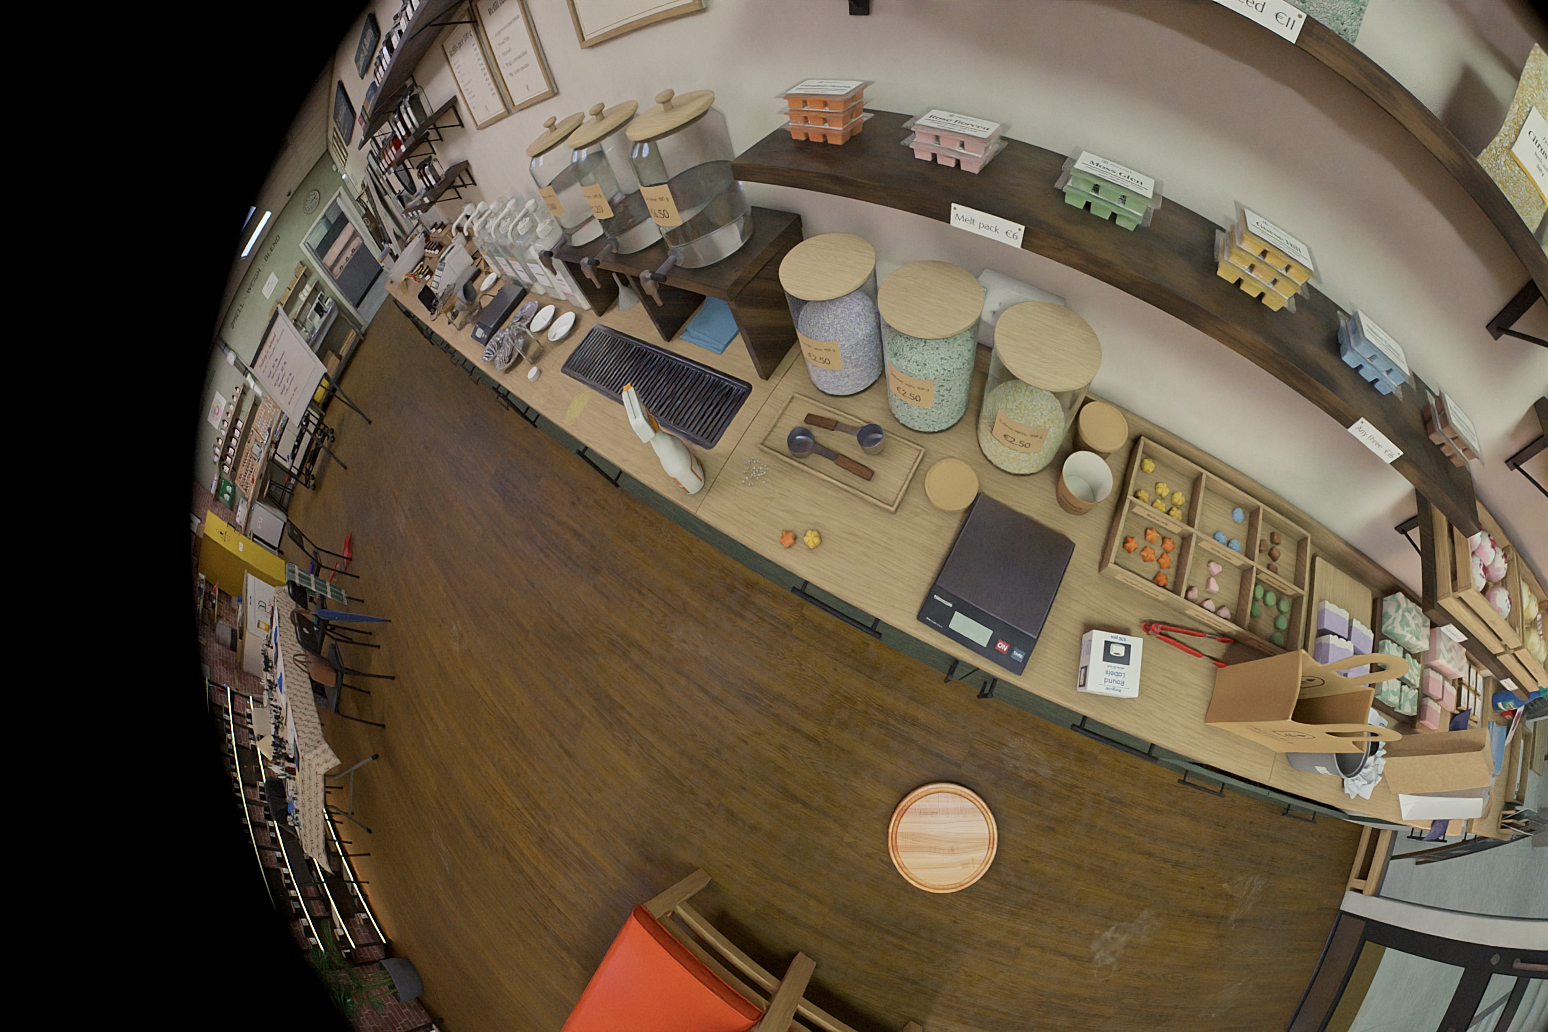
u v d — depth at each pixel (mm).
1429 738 538
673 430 801
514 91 439
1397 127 194
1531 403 259
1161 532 781
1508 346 250
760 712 1453
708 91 431
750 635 1543
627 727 1375
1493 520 414
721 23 372
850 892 1260
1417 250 282
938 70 407
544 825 1166
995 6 310
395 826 862
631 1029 605
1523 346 228
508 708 1309
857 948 1184
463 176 759
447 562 1480
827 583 722
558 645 1442
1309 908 1211
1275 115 282
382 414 1774
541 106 507
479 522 1578
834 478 778
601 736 1346
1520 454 317
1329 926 1160
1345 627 703
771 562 981
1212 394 672
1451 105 121
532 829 1145
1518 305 201
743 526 745
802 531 749
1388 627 708
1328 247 367
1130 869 1324
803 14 359
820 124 413
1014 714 1511
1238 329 365
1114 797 1420
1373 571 746
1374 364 347
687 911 981
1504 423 320
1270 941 1172
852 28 373
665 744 1374
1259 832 1361
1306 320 388
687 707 1431
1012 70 379
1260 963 1135
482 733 1239
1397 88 107
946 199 395
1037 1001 1129
